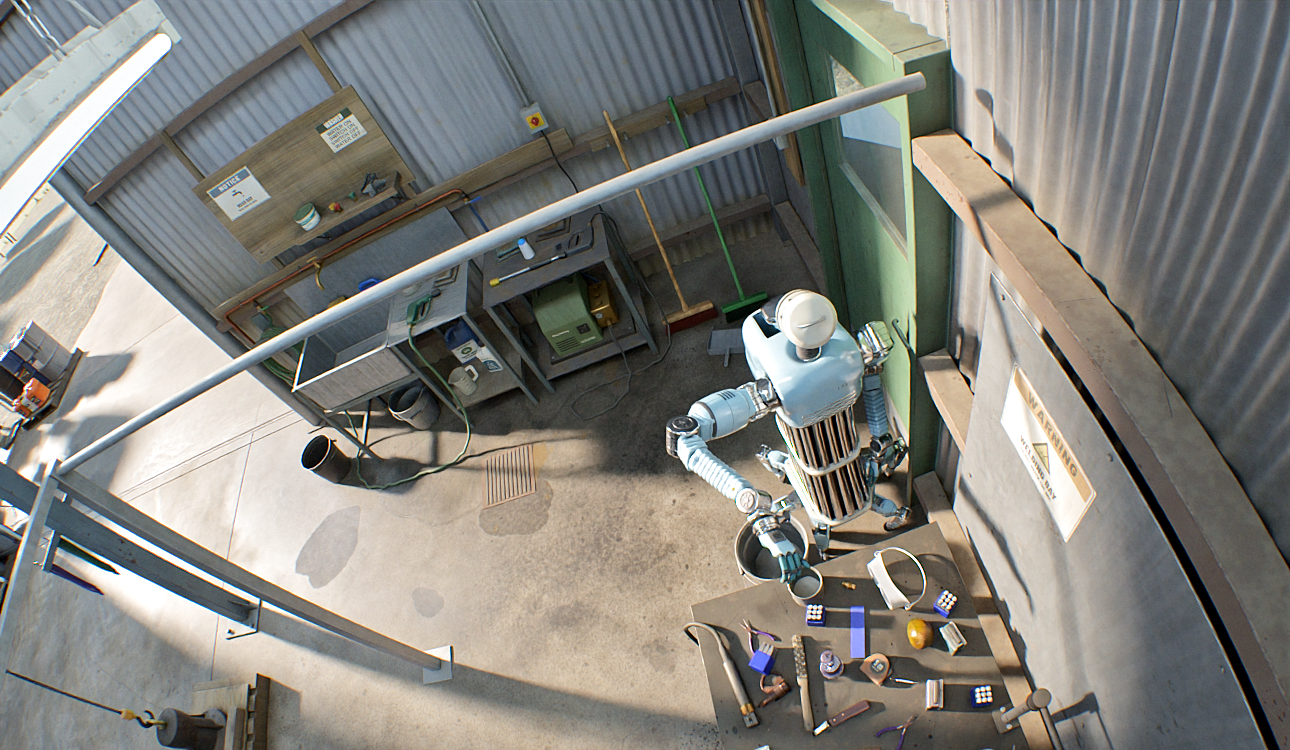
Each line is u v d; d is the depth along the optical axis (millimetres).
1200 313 656
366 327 3641
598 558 3046
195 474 4601
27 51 1982
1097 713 1053
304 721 2956
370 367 3259
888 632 1653
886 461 2617
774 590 1837
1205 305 642
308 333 1202
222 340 3562
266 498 4102
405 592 3270
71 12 1959
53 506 2380
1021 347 1039
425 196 3181
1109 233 824
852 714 1538
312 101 2733
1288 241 463
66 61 437
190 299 3321
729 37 2810
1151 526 740
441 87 2869
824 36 1702
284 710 3032
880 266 2150
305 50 2429
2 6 1699
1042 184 954
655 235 3410
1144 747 849
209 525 4161
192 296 3493
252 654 3330
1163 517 866
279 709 3044
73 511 2498
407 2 2500
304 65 2584
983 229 1057
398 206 3187
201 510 4299
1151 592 770
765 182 3592
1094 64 687
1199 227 617
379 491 3770
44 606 4421
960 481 1715
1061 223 942
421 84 2828
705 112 3268
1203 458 681
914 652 1595
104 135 2466
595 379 3727
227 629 3466
